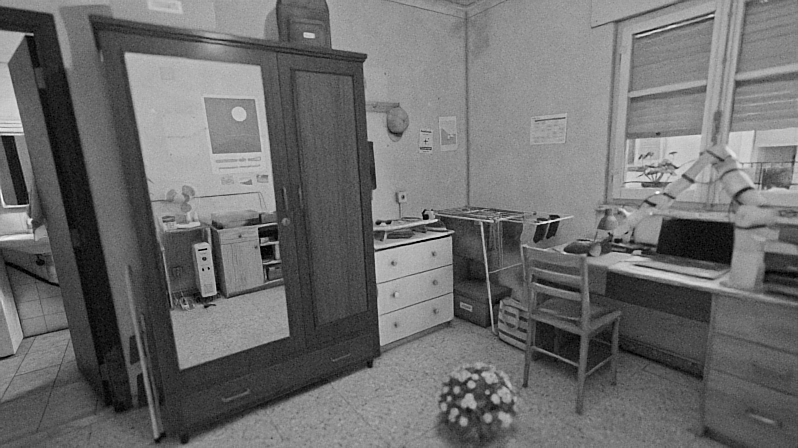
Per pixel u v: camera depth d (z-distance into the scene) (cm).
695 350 225.9
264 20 235.9
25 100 215.1
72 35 187.0
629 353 253.2
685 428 184.2
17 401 234.9
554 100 274.2
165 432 199.4
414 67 304.7
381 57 286.4
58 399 234.5
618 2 230.9
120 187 205.3
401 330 272.5
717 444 173.7
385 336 264.7
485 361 251.6
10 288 313.8
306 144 199.8
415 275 273.4
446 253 288.4
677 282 174.4
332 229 215.0
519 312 259.4
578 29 253.4
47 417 217.6
